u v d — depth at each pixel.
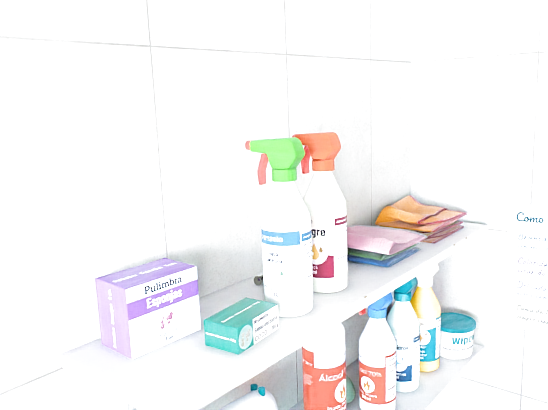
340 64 1.109
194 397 0.572
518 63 1.192
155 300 0.677
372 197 1.262
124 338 0.663
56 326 0.678
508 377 1.327
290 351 0.698
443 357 1.265
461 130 1.298
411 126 1.378
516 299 1.282
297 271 0.756
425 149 1.365
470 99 1.272
